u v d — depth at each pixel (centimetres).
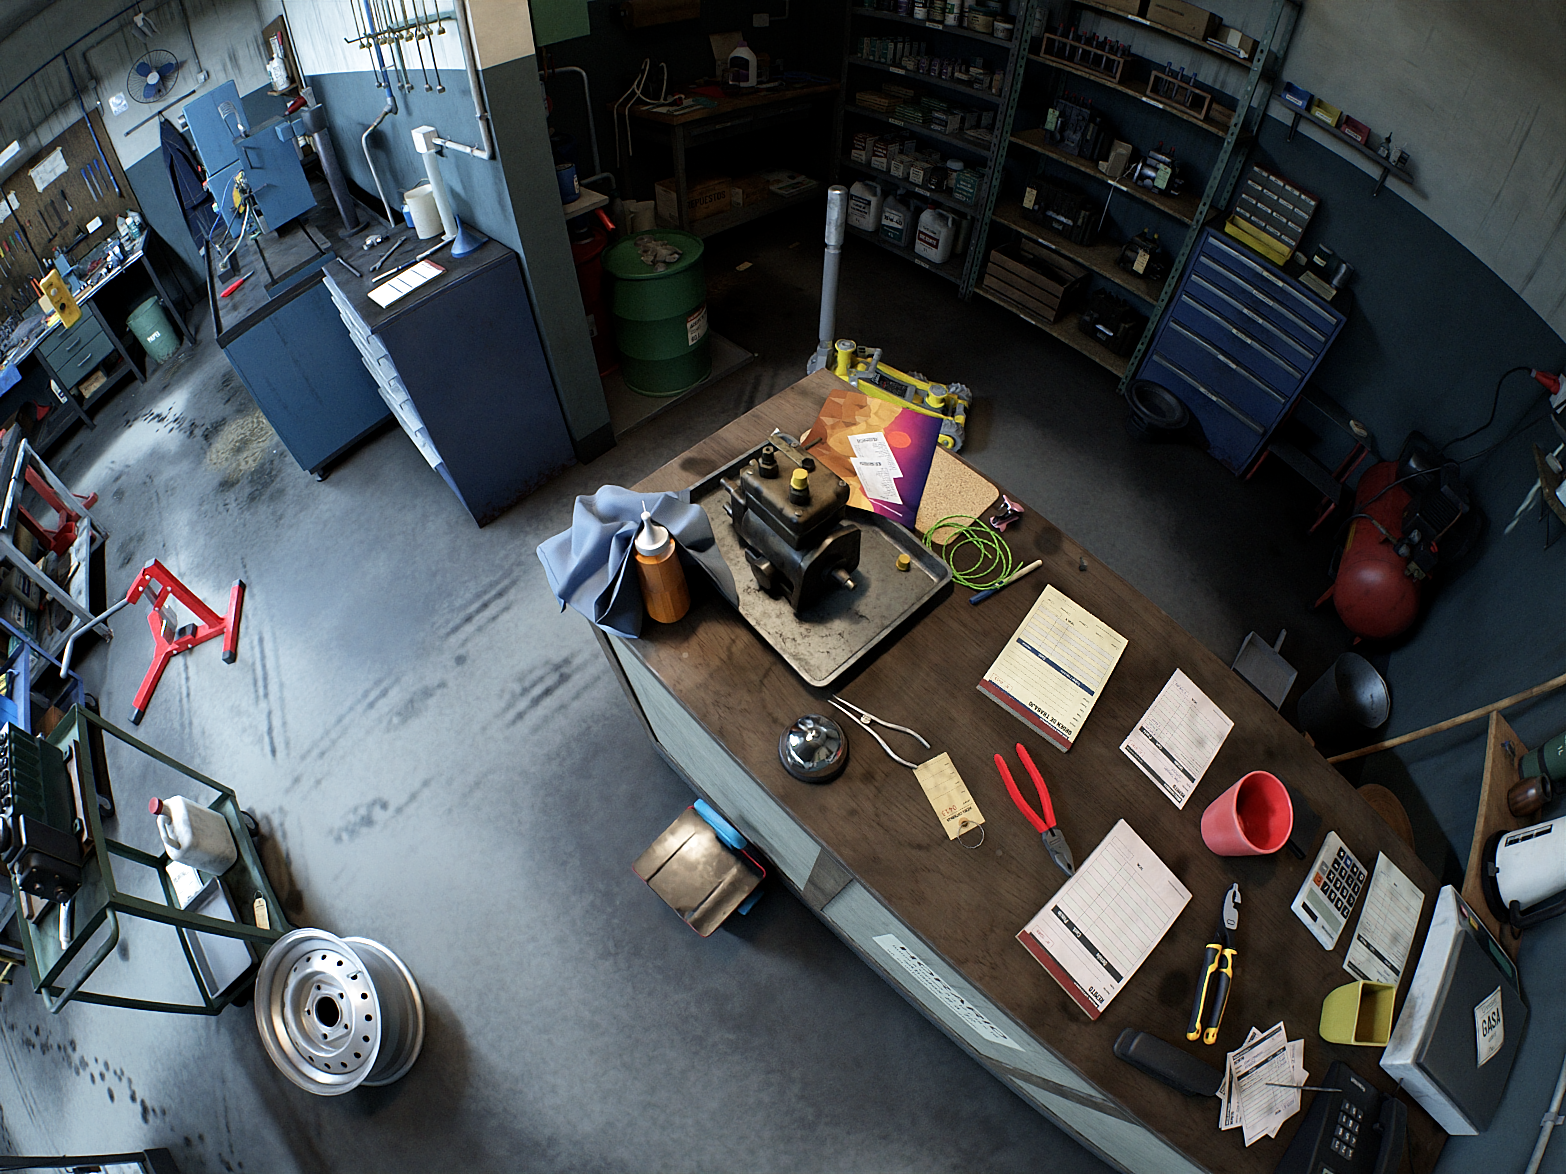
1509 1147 26.7
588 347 190.6
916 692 80.6
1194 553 215.7
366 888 145.5
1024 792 73.8
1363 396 198.3
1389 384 184.3
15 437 132.3
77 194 184.9
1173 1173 69.8
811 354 264.0
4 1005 83.3
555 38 109.6
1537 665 88.2
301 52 188.0
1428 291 146.1
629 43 223.5
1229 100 162.6
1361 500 193.4
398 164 179.9
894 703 79.7
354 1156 103.9
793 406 107.5
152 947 121.4
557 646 188.0
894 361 263.7
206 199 286.9
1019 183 266.2
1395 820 100.2
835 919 128.6
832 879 90.9
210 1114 97.9
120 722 160.5
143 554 203.1
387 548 205.8
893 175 272.8
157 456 238.5
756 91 245.4
